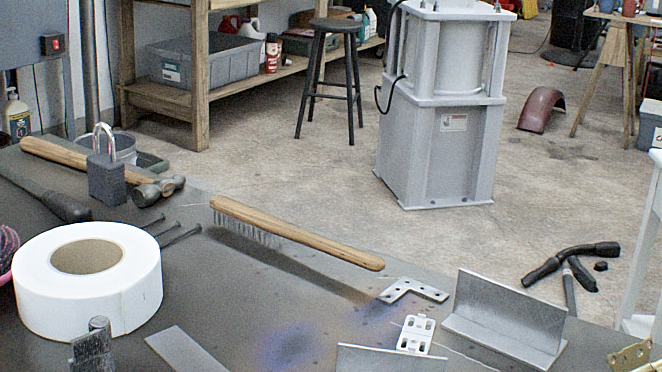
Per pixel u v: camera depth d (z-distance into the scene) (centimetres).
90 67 312.6
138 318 66.3
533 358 64.0
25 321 65.1
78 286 63.6
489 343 66.3
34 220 86.8
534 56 593.8
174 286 74.4
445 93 282.6
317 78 383.7
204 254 81.4
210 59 353.3
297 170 327.5
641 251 188.7
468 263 250.7
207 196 96.8
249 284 75.7
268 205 290.1
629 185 326.5
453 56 278.1
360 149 357.9
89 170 92.8
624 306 196.0
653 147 369.8
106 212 90.3
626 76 364.9
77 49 341.1
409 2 287.8
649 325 193.6
